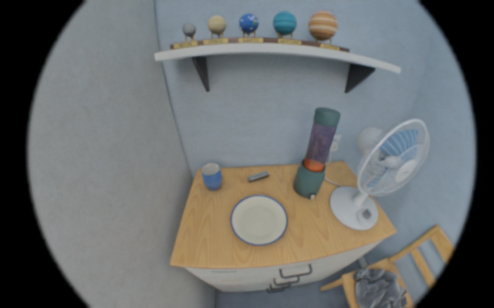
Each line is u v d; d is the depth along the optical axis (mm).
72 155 155
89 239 162
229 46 317
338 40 439
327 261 456
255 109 589
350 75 498
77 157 165
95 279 143
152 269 317
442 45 320
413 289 432
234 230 440
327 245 399
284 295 856
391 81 523
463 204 299
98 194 204
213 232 450
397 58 458
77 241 137
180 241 415
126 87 285
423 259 420
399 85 532
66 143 144
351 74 491
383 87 542
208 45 311
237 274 445
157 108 436
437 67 391
